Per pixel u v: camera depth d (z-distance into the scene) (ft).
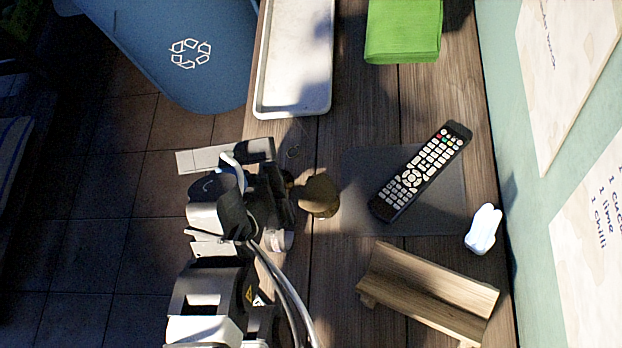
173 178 6.044
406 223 2.352
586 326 1.134
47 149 6.823
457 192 2.357
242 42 5.452
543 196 1.541
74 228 6.087
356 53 2.902
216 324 1.428
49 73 6.783
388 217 2.305
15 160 6.322
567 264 1.265
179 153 1.858
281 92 2.898
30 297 5.794
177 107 6.555
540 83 1.448
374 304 2.188
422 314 1.905
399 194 2.343
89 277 5.711
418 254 2.279
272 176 2.016
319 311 2.276
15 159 6.322
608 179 0.964
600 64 0.974
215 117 6.314
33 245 6.129
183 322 1.458
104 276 5.666
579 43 1.090
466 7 2.852
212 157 1.831
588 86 1.049
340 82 2.836
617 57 0.927
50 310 5.643
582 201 1.126
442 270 1.951
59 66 7.568
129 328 5.293
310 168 2.629
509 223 2.150
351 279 2.305
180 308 1.491
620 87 0.921
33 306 5.727
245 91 6.046
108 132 6.672
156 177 6.117
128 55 5.583
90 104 7.007
